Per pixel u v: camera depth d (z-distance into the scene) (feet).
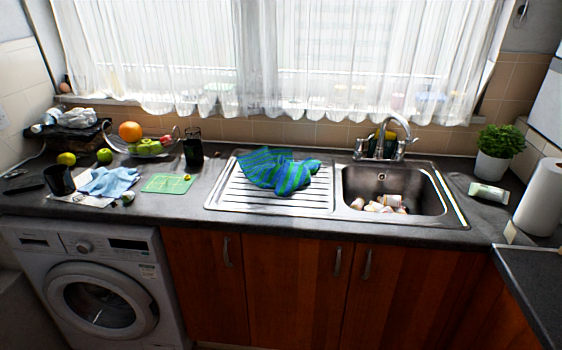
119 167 4.498
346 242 3.601
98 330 4.648
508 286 2.990
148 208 3.739
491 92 4.386
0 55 4.184
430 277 3.745
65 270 4.008
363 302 4.101
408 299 3.982
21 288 4.392
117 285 4.021
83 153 4.848
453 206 3.834
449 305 3.959
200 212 3.689
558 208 3.207
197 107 4.887
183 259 4.038
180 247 3.930
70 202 3.818
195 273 4.154
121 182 4.088
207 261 4.010
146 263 3.954
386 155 4.760
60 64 5.098
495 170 4.207
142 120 5.185
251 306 4.390
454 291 3.823
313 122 4.890
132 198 3.826
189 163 4.547
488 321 3.427
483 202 3.920
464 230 3.482
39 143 4.856
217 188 4.085
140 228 3.778
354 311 4.213
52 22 4.897
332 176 4.429
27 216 3.923
